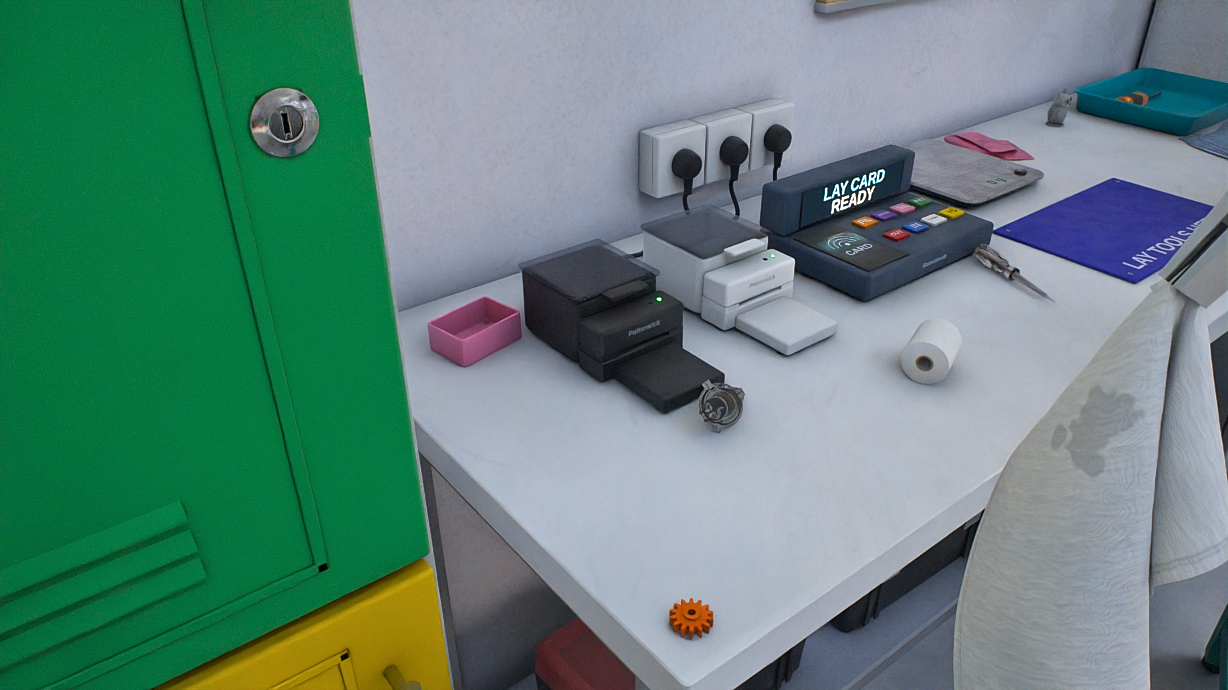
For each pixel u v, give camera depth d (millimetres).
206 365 438
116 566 450
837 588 684
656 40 1137
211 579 490
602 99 1122
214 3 376
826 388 909
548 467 802
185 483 457
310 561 527
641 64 1137
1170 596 1857
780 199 1109
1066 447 440
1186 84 1827
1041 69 1751
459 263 1089
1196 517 408
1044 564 457
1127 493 419
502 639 1434
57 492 418
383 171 979
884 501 761
